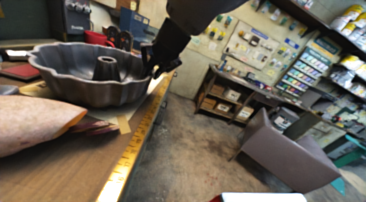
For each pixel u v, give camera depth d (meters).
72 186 0.134
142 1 1.042
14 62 0.264
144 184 0.861
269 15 1.611
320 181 0.870
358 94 2.129
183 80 2.210
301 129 2.089
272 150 1.041
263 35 1.738
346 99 2.351
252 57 1.922
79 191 0.133
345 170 2.383
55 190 0.125
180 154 1.215
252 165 1.469
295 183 0.980
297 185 0.973
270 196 0.350
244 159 1.511
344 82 1.906
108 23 0.786
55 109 0.130
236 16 1.633
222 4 0.185
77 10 0.415
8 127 0.100
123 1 0.825
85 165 0.158
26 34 0.342
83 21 0.460
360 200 1.662
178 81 2.223
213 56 1.947
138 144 0.218
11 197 0.107
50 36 0.412
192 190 0.954
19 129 0.105
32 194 0.115
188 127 1.641
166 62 0.292
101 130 0.171
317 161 0.863
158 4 1.053
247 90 1.977
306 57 1.870
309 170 0.899
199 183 1.026
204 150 1.388
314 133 2.028
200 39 1.810
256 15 1.618
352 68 1.831
